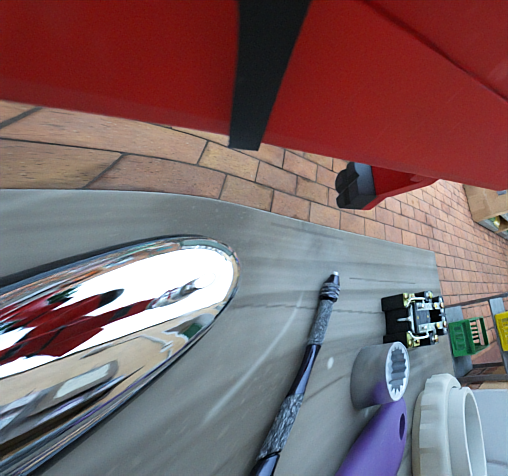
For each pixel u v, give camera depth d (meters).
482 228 3.984
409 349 0.359
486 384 1.544
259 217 0.250
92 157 0.853
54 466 0.174
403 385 0.271
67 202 0.185
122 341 0.150
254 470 0.204
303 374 0.224
